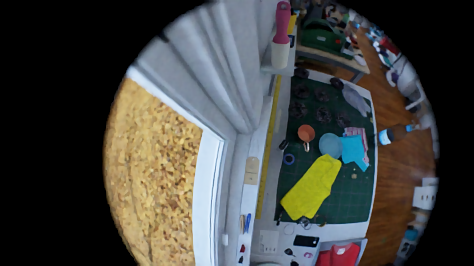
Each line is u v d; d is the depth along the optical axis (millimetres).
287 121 684
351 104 701
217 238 325
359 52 643
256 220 627
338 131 680
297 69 695
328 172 644
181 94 128
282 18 170
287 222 627
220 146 348
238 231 394
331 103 700
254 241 613
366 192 642
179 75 110
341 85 688
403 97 1602
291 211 630
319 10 401
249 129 408
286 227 624
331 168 639
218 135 301
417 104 1206
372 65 1659
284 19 173
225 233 392
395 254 1225
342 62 638
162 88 98
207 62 113
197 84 155
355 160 647
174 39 63
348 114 694
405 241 1161
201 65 117
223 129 304
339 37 476
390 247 1261
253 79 240
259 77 294
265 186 647
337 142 665
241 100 255
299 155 664
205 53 98
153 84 81
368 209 630
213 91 181
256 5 134
